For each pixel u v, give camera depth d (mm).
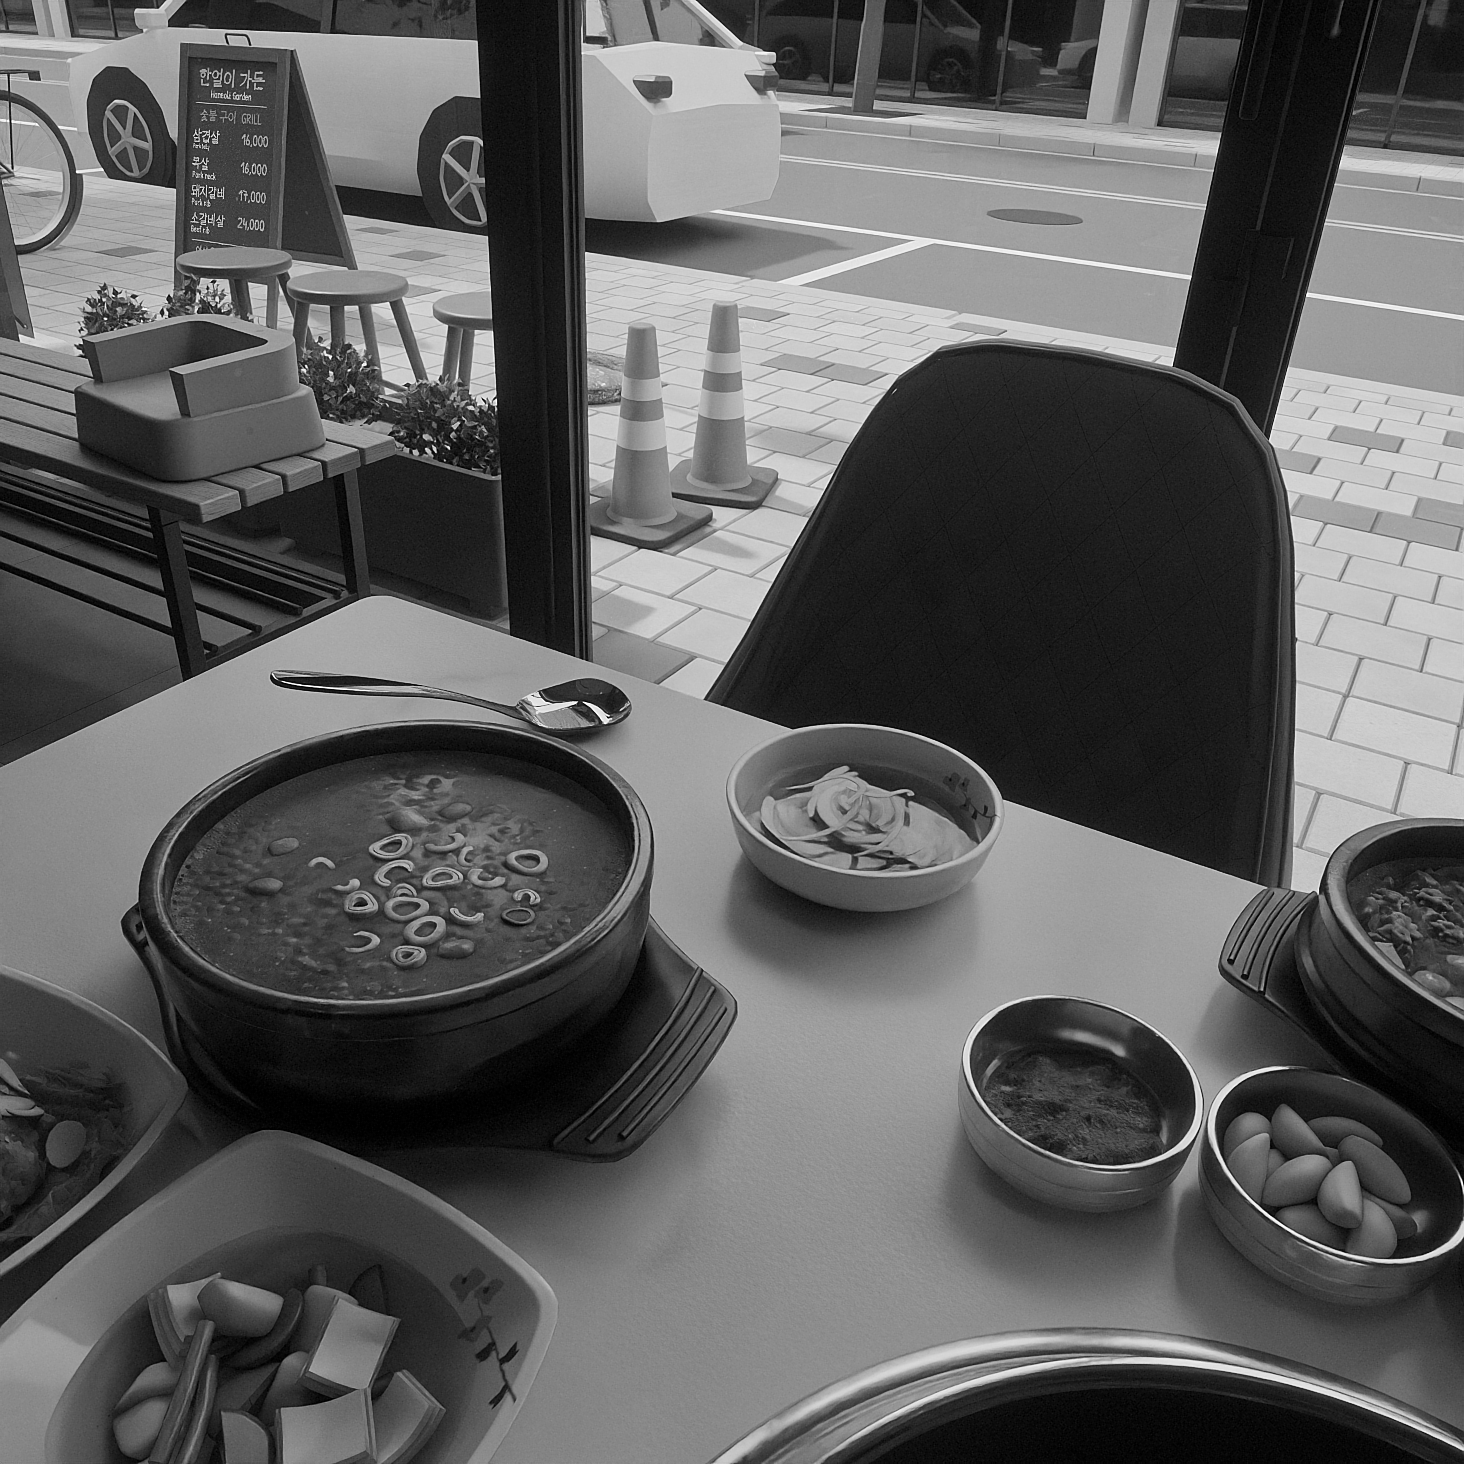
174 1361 363
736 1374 391
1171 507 875
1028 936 582
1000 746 981
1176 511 875
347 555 2218
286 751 534
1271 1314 417
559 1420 376
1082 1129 461
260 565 2303
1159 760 925
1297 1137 449
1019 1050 499
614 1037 480
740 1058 508
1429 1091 448
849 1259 429
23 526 2819
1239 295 1352
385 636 817
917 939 577
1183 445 861
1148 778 935
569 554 2056
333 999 407
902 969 559
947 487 947
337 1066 414
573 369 1910
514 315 1895
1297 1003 512
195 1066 457
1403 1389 395
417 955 443
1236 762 874
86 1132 442
